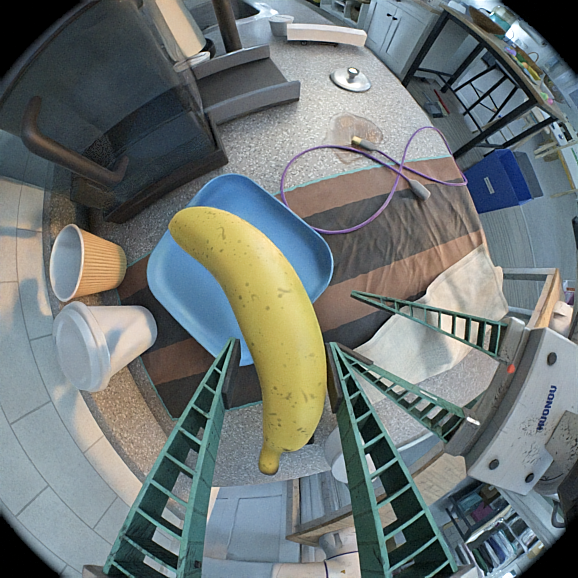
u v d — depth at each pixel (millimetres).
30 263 131
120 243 243
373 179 233
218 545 609
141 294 248
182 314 239
